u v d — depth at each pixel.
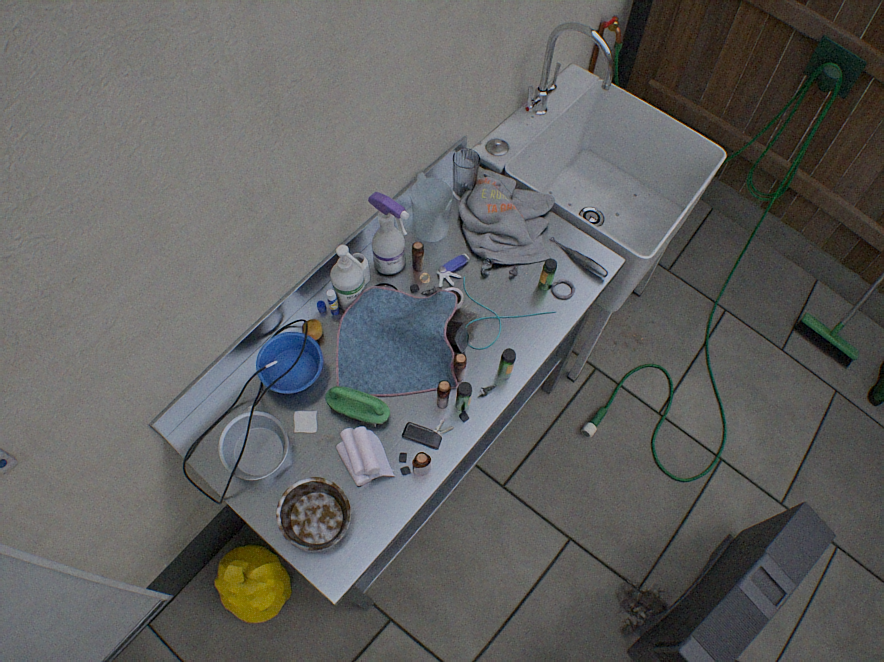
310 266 1.479
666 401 2.359
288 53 0.994
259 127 1.053
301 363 1.461
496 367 1.467
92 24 0.675
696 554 2.074
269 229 1.260
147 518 1.531
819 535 1.637
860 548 2.056
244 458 1.350
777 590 1.563
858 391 2.373
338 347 1.479
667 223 2.068
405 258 1.584
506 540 2.105
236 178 1.086
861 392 2.371
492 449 2.260
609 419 2.318
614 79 2.322
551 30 1.730
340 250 1.362
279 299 1.454
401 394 1.428
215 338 1.331
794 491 2.175
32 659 1.428
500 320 1.526
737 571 1.676
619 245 1.645
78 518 1.266
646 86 2.554
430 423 1.400
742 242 2.723
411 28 1.217
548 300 1.555
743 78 2.239
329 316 1.525
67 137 0.748
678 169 1.996
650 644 1.746
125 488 1.365
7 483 1.009
